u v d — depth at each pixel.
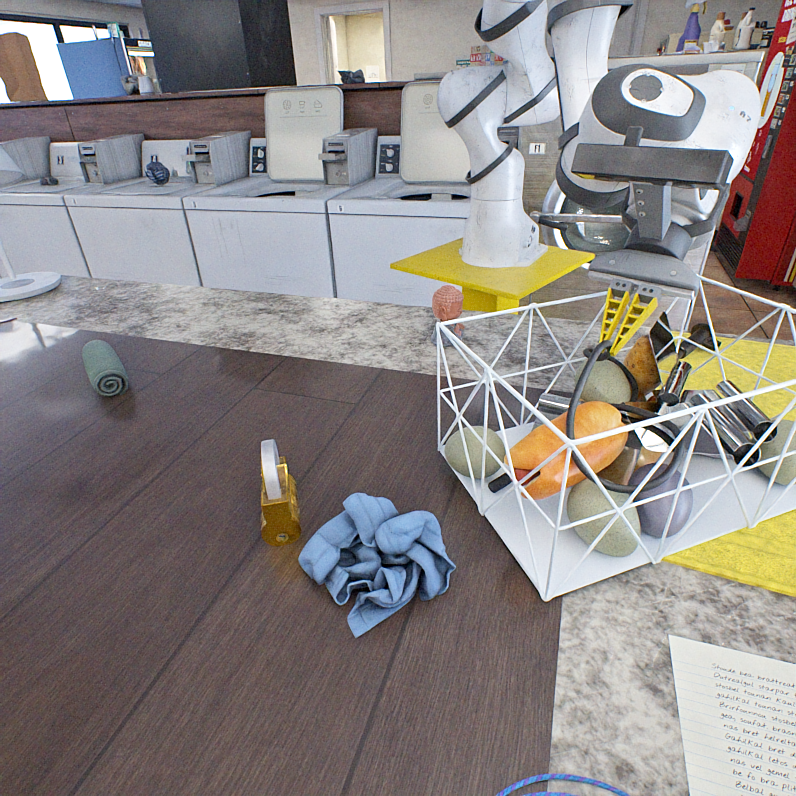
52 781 0.348
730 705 0.372
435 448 0.648
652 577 0.471
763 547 0.488
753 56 1.433
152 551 0.521
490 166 1.041
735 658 0.401
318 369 0.840
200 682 0.403
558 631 0.427
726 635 0.419
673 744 0.353
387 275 2.091
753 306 3.212
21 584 0.491
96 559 0.515
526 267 1.130
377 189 2.172
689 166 0.413
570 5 0.598
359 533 0.468
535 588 0.465
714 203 0.508
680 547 0.485
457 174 2.281
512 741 0.358
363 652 0.419
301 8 6.067
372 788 0.337
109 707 0.389
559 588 0.442
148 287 1.237
